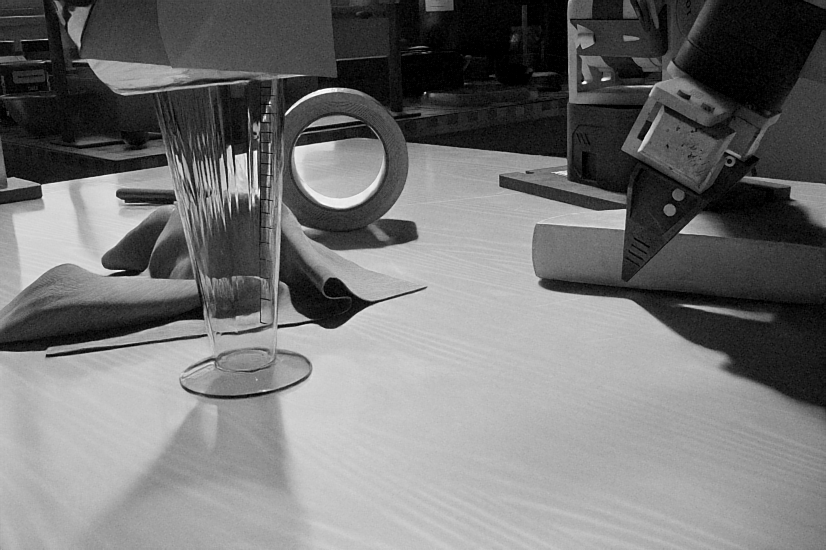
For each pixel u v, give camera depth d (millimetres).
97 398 357
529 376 360
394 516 264
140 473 295
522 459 294
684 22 636
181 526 263
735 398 332
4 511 276
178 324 430
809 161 1601
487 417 325
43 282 429
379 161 908
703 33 430
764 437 302
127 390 363
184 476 292
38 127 1531
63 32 2487
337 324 431
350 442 311
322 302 461
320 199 629
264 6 218
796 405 324
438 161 892
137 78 250
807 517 254
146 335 421
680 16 629
